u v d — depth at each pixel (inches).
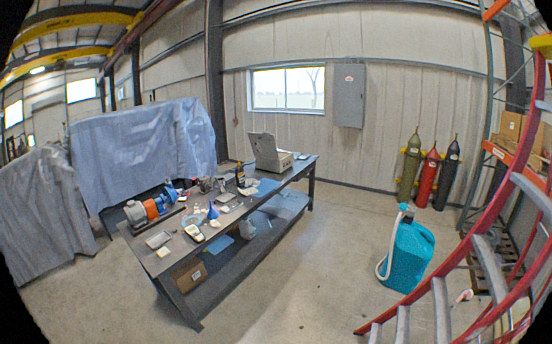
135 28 204.05
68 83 348.26
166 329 42.46
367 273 69.06
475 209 94.52
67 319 22.68
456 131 93.69
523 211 51.04
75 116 405.45
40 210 38.36
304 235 95.73
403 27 94.92
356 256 79.22
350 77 113.24
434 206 105.52
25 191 30.38
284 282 68.30
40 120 272.01
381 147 124.45
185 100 117.01
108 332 30.99
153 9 167.49
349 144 136.21
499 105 70.08
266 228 86.76
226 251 71.89
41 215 38.65
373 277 66.54
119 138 78.75
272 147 79.12
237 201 62.33
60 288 34.09
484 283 40.53
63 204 52.84
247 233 77.54
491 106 57.37
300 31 131.61
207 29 145.46
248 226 76.48
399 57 104.37
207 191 69.12
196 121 129.45
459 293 45.97
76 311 30.02
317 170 155.75
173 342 38.46
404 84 104.19
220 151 197.81
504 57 58.20
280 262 78.70
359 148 133.21
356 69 109.63
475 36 67.83
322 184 150.66
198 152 132.30
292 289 64.96
